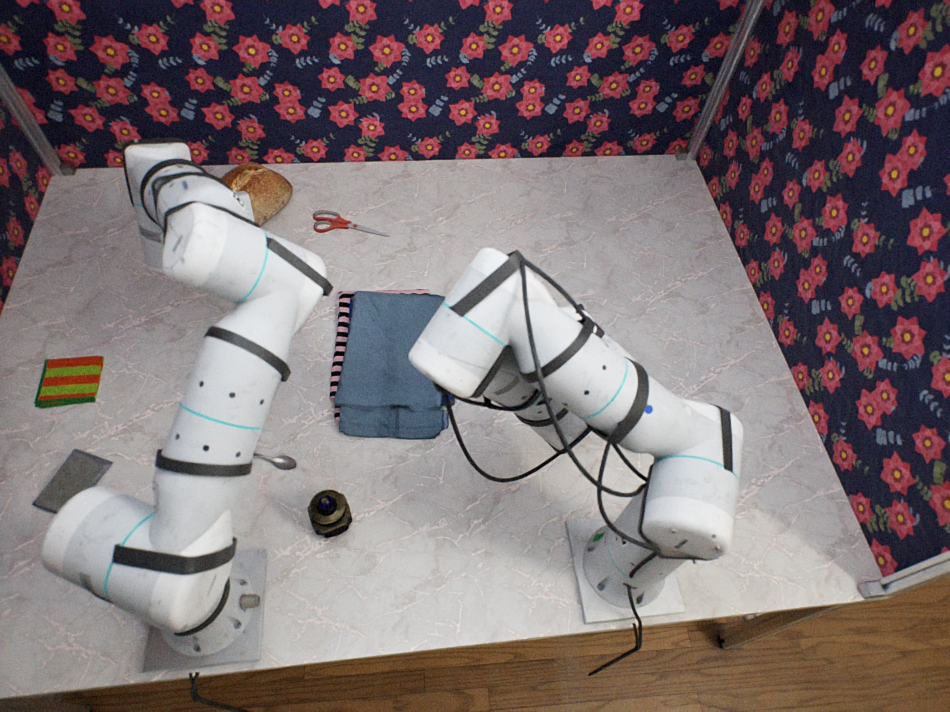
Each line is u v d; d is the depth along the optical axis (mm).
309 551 1189
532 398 933
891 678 1799
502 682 1729
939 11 1032
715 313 1571
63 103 1543
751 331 1547
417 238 1645
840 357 1315
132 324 1442
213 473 752
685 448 873
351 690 1695
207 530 767
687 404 888
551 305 806
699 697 1740
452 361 768
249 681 1691
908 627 1879
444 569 1187
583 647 1791
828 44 1294
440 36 1508
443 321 779
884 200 1171
